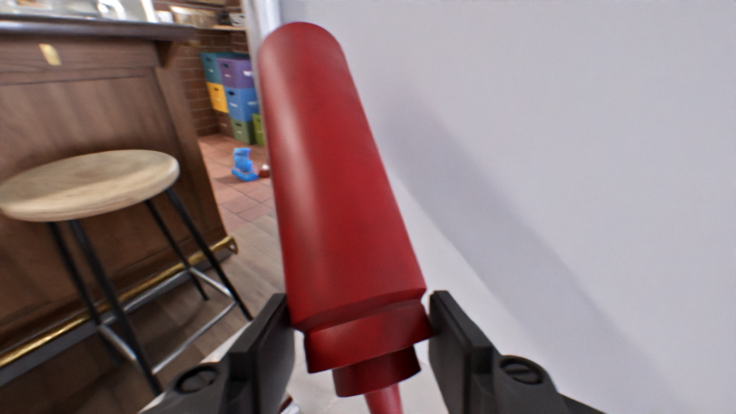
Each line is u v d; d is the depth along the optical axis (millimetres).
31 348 850
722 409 154
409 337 83
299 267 92
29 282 925
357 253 88
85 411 896
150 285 1080
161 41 922
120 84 929
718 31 101
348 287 83
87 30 682
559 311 185
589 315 174
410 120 187
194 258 1201
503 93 149
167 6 2562
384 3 164
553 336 195
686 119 115
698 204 124
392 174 216
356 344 80
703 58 106
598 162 138
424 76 169
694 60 107
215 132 3333
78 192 581
